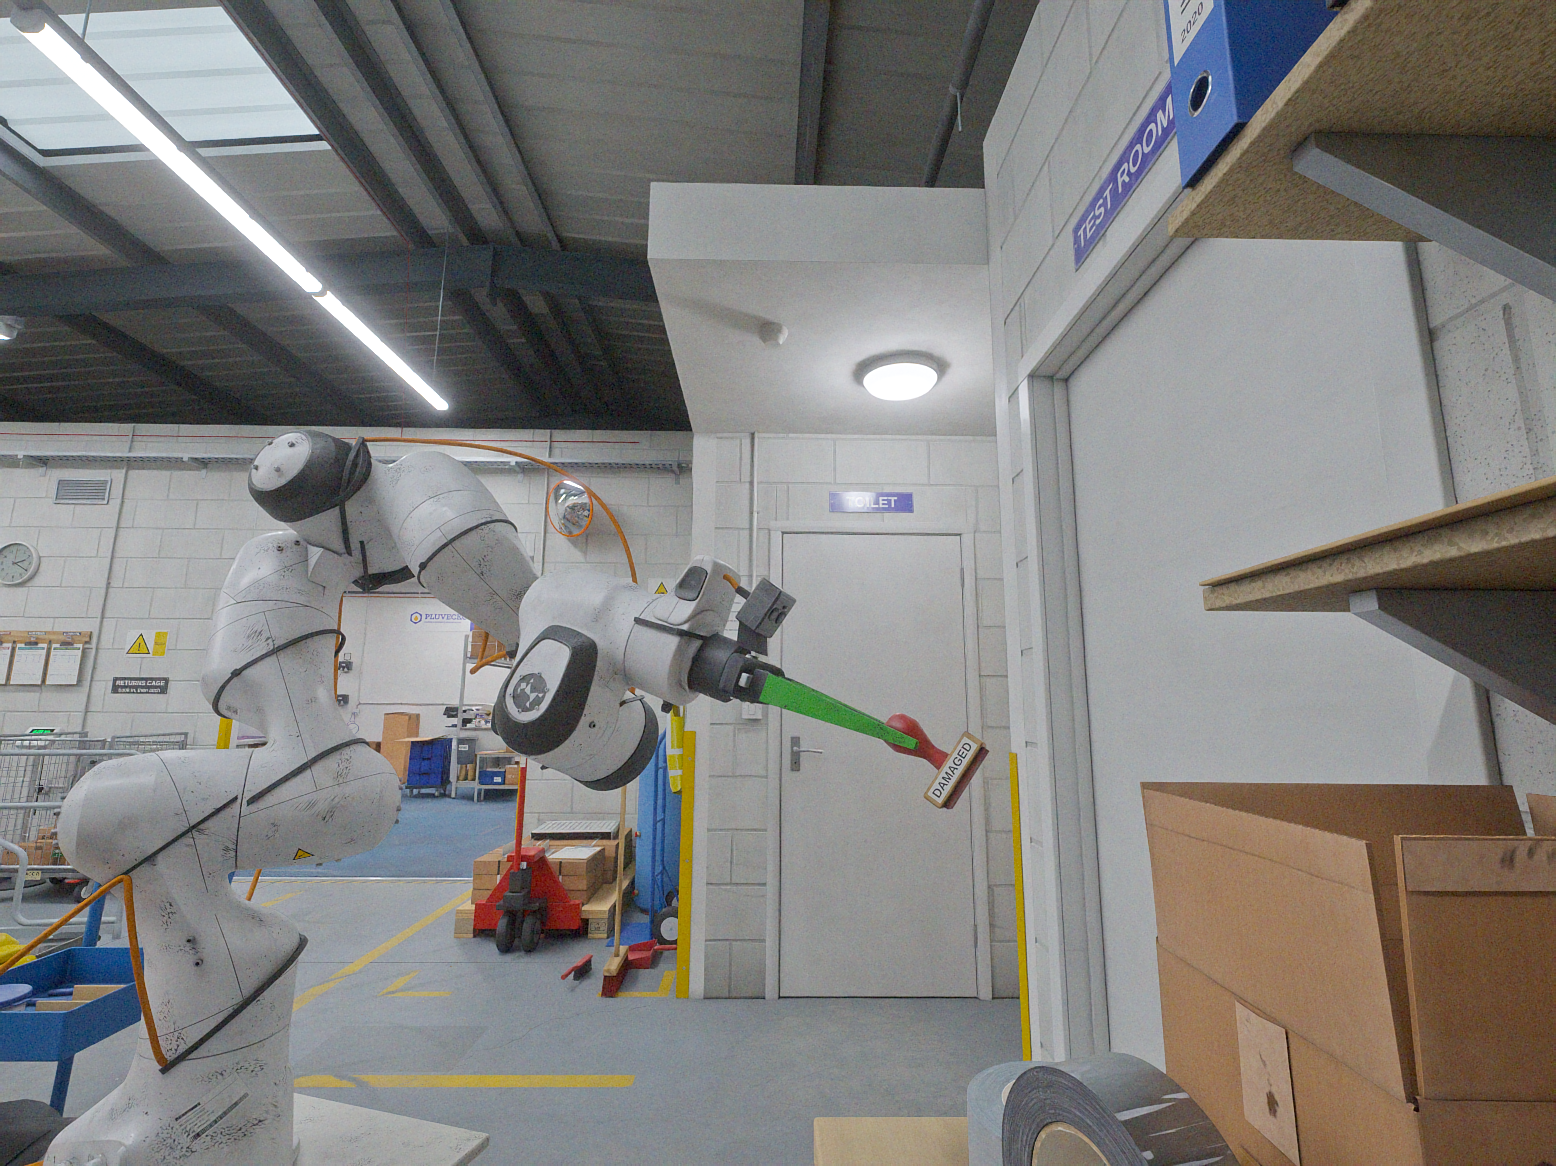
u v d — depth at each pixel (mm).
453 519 706
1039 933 1669
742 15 3765
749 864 3109
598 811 5070
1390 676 829
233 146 4820
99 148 4800
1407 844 328
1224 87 589
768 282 2215
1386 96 527
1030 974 1721
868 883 3106
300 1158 690
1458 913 325
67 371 7307
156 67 4286
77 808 589
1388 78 512
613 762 658
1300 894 385
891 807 3162
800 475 3414
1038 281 1718
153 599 5269
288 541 777
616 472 5497
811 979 3036
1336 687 907
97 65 2463
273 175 5017
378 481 758
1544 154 559
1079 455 1661
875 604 3316
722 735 3201
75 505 5382
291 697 695
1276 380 1020
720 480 3402
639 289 5690
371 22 4011
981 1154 465
